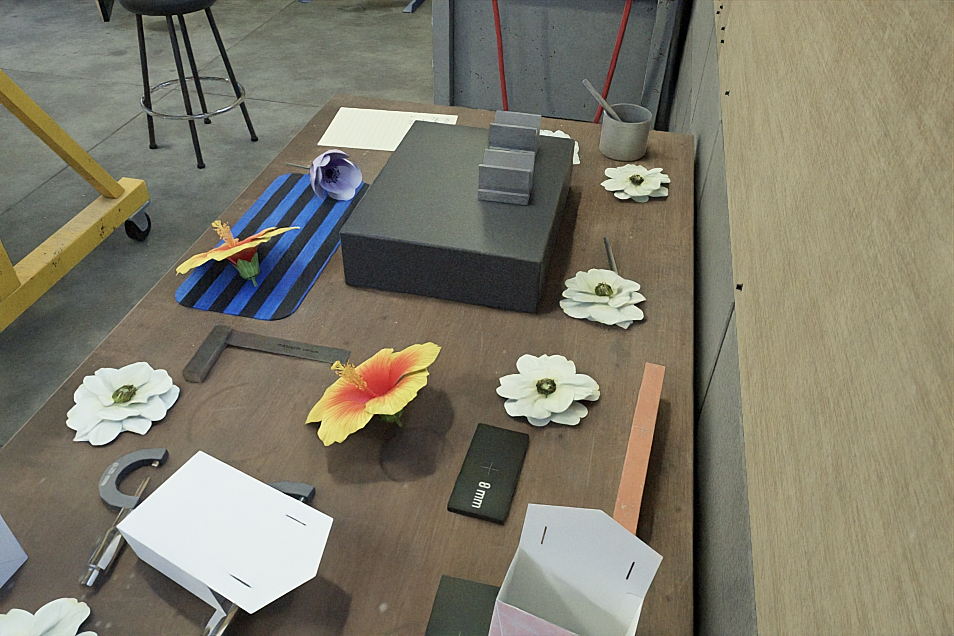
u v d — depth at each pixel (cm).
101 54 373.2
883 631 26.6
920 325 27.6
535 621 44.4
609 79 188.2
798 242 47.3
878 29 38.2
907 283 29.4
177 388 72.1
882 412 29.8
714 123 102.5
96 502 62.6
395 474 65.5
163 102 330.9
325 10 433.8
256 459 66.5
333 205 99.7
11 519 61.1
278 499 55.9
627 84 210.2
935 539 24.0
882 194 33.8
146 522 55.9
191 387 73.2
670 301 85.5
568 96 216.3
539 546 46.9
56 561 58.2
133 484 64.1
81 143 299.0
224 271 87.7
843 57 43.8
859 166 37.7
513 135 93.5
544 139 100.3
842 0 46.1
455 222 83.7
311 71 362.2
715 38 121.4
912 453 26.6
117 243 245.2
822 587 33.3
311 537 52.8
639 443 63.4
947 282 26.0
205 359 74.6
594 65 208.9
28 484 63.8
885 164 34.0
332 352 77.2
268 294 84.5
